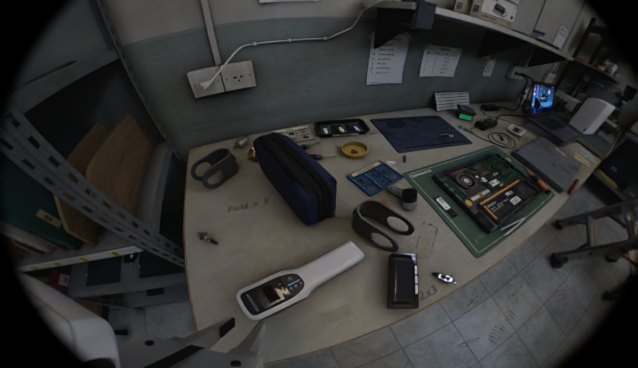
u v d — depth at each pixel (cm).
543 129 73.0
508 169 55.4
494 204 45.4
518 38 47.3
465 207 45.4
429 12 32.0
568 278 83.5
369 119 76.9
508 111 94.6
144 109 46.7
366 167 56.4
